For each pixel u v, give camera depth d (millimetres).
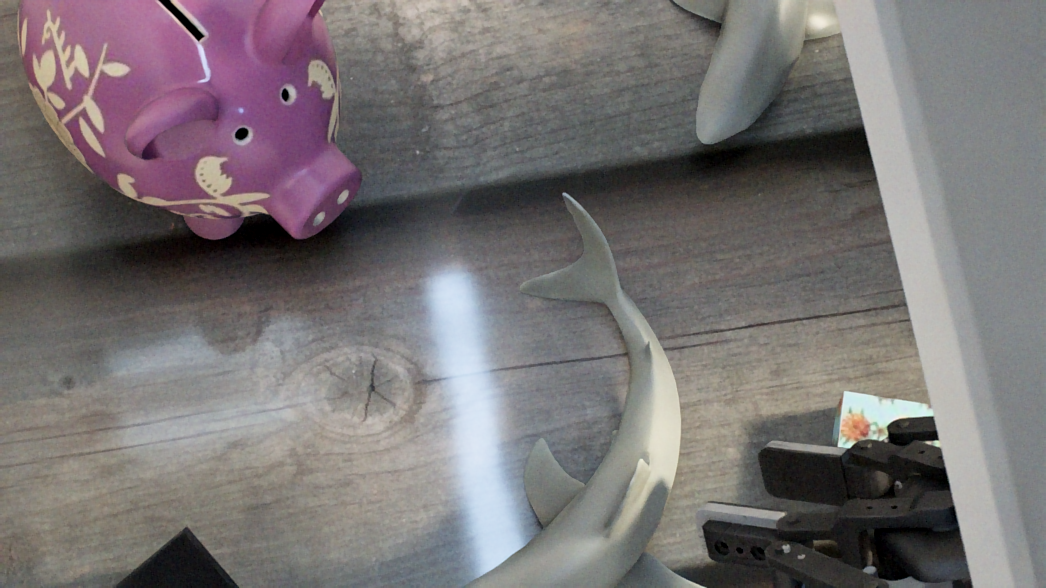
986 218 184
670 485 886
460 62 973
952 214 184
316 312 936
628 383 928
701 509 828
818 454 844
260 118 853
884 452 830
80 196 951
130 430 919
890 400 904
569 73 972
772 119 966
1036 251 183
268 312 936
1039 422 178
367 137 961
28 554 902
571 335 934
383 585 900
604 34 978
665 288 941
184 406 922
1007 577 177
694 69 973
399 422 921
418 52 974
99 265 941
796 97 969
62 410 921
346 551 904
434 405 924
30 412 921
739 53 940
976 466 182
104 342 931
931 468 803
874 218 952
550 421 922
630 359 908
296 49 862
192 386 925
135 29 843
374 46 975
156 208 894
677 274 943
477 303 938
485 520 909
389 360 930
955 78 188
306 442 918
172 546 852
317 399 924
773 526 809
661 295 940
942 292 184
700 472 916
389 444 918
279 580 900
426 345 932
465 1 982
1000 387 179
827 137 964
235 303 937
